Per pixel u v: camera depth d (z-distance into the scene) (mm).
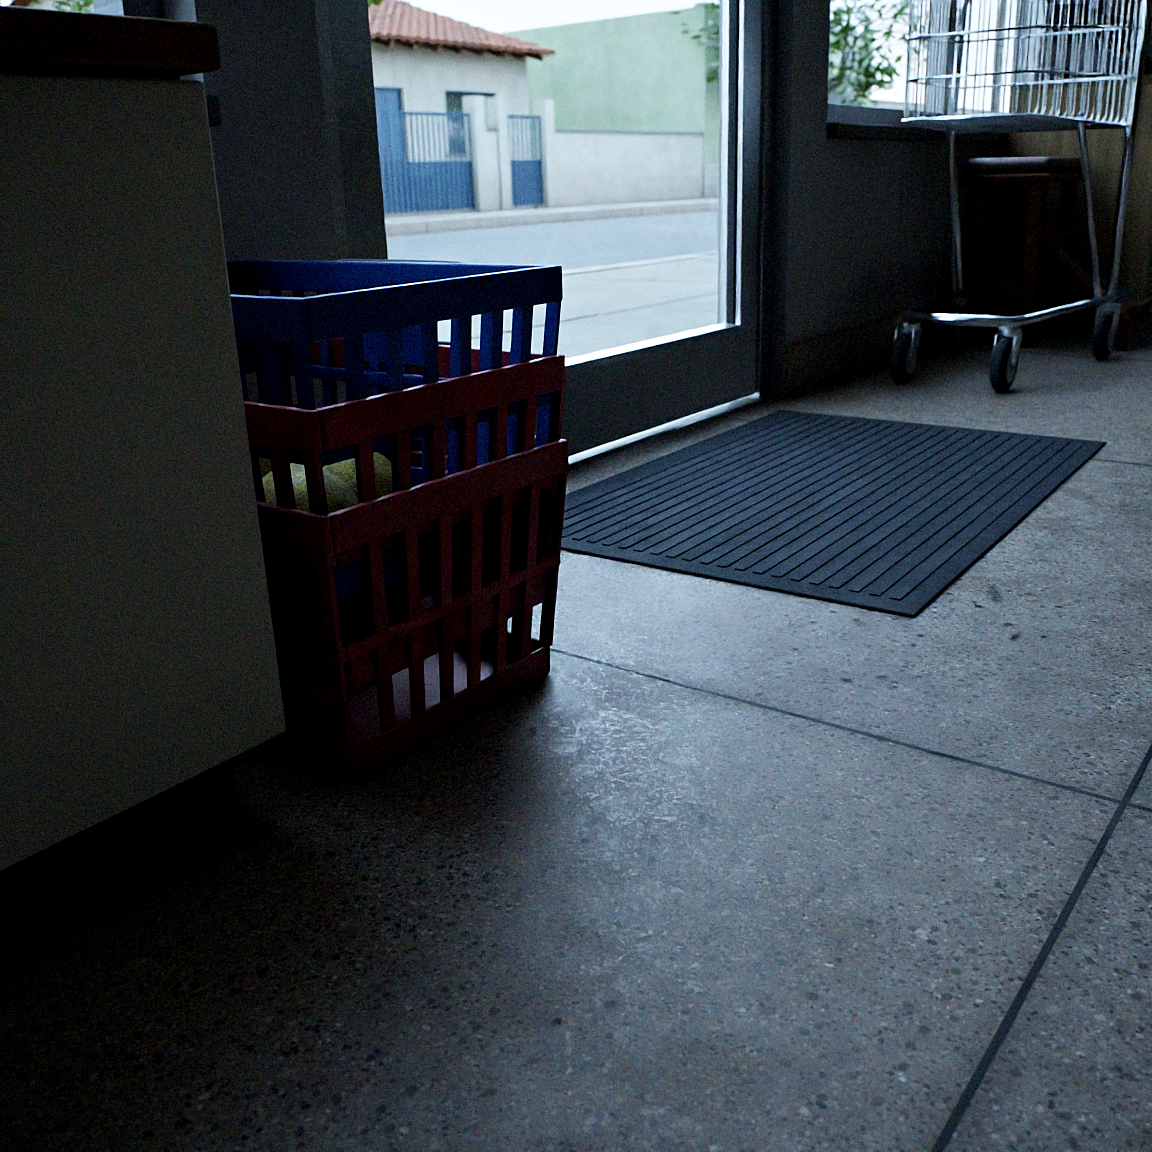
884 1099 526
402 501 787
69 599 601
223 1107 534
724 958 626
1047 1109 516
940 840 729
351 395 740
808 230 2143
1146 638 1027
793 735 873
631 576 1233
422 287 766
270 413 733
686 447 1792
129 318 600
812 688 951
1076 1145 496
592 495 1538
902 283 2562
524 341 867
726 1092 534
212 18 1072
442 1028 581
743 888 688
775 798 786
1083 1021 569
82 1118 529
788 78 1996
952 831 739
